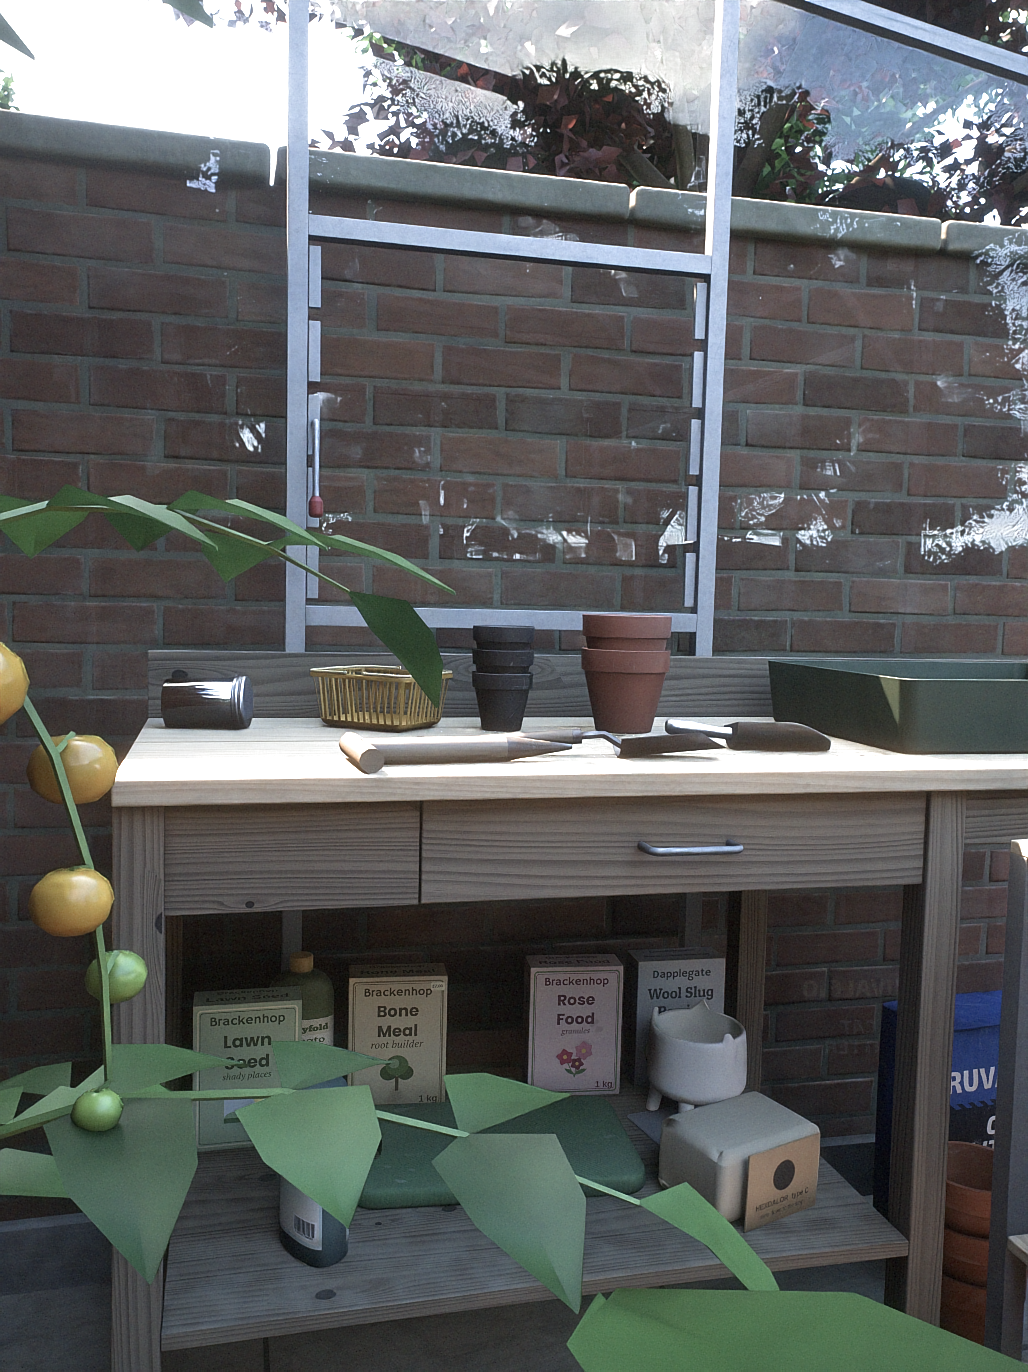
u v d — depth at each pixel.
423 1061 1.754
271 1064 1.627
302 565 0.475
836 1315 0.119
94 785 0.330
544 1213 0.304
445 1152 0.321
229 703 1.551
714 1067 1.683
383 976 1.738
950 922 1.416
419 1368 1.598
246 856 1.214
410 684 1.693
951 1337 0.110
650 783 1.285
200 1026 1.600
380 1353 1.627
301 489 1.741
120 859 1.174
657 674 1.626
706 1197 1.462
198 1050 1.602
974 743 1.504
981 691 1.492
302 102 1.694
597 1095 1.825
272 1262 1.358
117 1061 0.355
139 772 1.198
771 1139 1.490
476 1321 1.701
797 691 1.748
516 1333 1.677
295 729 1.592
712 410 1.887
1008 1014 1.364
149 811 1.177
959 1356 0.106
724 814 1.340
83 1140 0.308
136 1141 0.312
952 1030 1.430
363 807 1.239
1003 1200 1.374
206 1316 1.258
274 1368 1.592
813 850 1.371
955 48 1.933
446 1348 1.640
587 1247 1.404
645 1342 0.117
